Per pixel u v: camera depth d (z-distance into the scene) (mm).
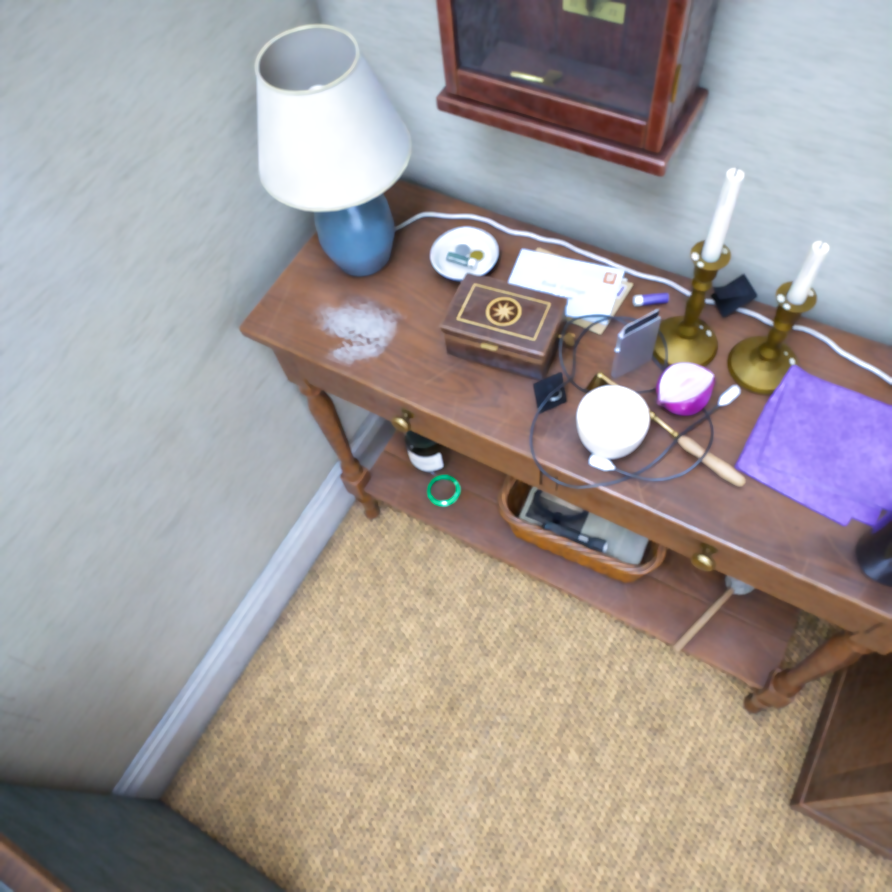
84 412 1002
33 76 759
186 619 1445
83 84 810
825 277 1019
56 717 1214
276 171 958
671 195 1037
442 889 1476
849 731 1344
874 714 1263
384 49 1083
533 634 1690
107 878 1009
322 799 1574
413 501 1663
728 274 1103
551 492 1137
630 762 1549
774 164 918
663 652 1644
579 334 1089
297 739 1635
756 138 902
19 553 1002
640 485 970
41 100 776
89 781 1376
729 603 1492
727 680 1604
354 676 1686
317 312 1156
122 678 1335
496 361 1056
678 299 1100
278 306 1169
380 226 1095
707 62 855
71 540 1079
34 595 1058
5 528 963
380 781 1579
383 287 1166
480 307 1037
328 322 1145
